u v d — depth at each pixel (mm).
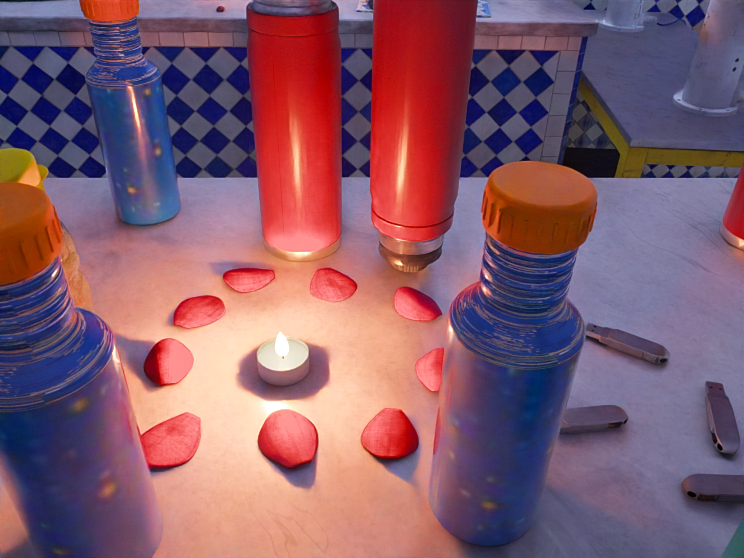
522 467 334
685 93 1357
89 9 546
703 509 400
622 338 517
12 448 279
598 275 603
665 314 558
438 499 376
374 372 492
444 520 378
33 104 1407
